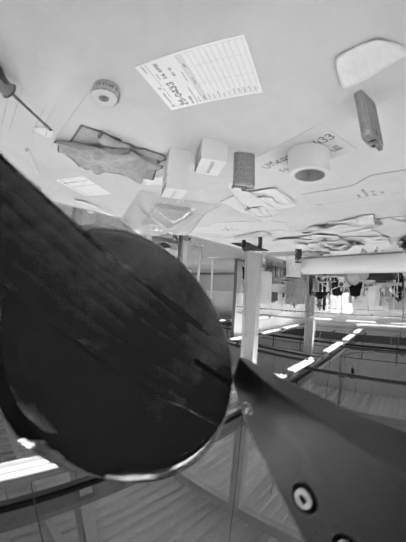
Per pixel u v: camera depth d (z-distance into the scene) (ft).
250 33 0.784
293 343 50.606
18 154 1.703
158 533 13.260
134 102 1.221
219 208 3.043
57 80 1.006
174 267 0.284
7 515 5.382
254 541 12.956
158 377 0.194
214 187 2.401
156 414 0.176
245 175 1.693
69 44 0.807
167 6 0.679
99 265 0.208
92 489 7.797
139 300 0.222
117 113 1.311
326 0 0.598
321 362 25.724
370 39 0.707
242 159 1.704
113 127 1.449
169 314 0.240
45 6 0.614
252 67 0.954
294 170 1.568
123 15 0.705
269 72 0.978
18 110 1.188
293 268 6.389
